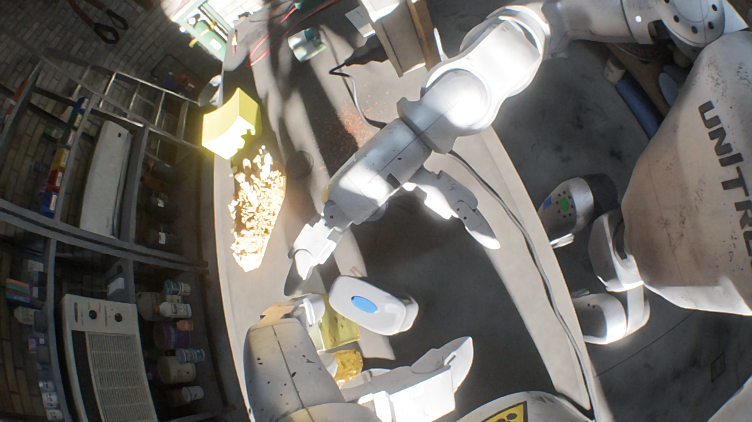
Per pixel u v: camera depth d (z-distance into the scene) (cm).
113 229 119.2
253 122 48.8
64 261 92.1
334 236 22.0
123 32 138.6
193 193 171.0
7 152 54.6
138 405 72.0
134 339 87.4
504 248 32.2
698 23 8.0
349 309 22.8
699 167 12.0
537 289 29.6
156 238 139.3
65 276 90.0
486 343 29.8
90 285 106.1
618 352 81.9
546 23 19.4
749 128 6.2
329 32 54.4
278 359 10.7
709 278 12.2
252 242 41.6
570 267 99.8
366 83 46.1
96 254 117.1
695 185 12.8
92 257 113.5
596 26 17.9
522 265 30.9
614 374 79.6
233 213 41.7
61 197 74.7
